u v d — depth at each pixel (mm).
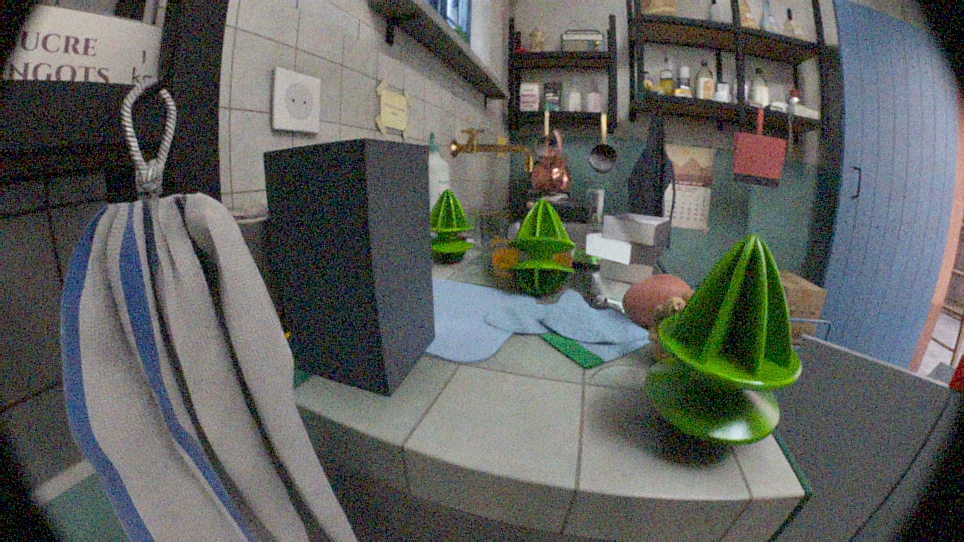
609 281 397
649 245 385
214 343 111
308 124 394
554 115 1391
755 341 118
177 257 93
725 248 1407
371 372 204
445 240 544
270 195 189
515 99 1580
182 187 126
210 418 105
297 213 186
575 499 137
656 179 1216
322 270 192
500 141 1427
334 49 419
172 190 122
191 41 110
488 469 150
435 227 528
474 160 1117
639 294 298
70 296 60
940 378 310
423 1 510
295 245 193
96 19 73
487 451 163
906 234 759
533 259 399
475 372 243
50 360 123
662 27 1115
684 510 119
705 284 148
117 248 70
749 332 126
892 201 775
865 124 772
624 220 371
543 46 1469
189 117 122
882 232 826
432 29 604
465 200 1068
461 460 156
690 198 1418
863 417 367
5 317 88
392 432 174
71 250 148
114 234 70
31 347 108
